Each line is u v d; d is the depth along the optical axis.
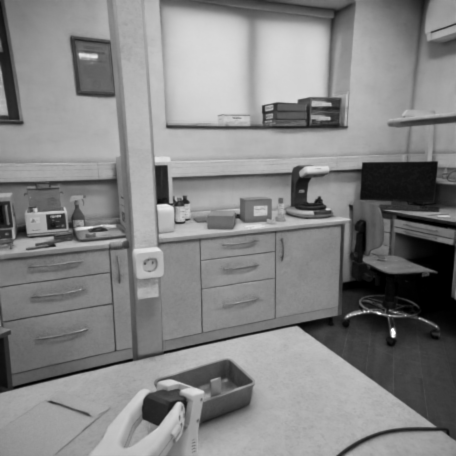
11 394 0.956
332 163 3.547
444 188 3.610
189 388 0.445
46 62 2.634
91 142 2.810
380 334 3.003
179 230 2.667
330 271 3.015
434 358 2.684
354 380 0.977
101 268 2.353
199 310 2.647
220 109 3.370
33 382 2.478
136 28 0.945
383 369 2.545
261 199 2.894
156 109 2.940
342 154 3.643
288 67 3.544
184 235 2.510
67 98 2.711
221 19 3.248
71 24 2.653
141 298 1.062
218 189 3.235
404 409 0.878
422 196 3.443
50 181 2.756
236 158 3.249
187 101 3.252
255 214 2.905
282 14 3.439
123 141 0.981
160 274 1.026
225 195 3.269
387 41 3.609
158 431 0.385
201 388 0.938
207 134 3.120
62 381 0.996
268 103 3.530
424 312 3.398
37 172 2.663
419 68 3.751
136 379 0.992
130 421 0.409
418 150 3.816
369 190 3.616
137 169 0.999
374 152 3.776
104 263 2.354
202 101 3.299
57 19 2.621
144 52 0.960
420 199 3.454
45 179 2.688
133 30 0.944
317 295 3.007
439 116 3.074
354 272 2.983
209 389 0.935
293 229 2.823
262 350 1.116
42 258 2.223
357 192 3.784
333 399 0.906
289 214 3.196
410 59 3.739
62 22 2.633
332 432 0.807
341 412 0.864
